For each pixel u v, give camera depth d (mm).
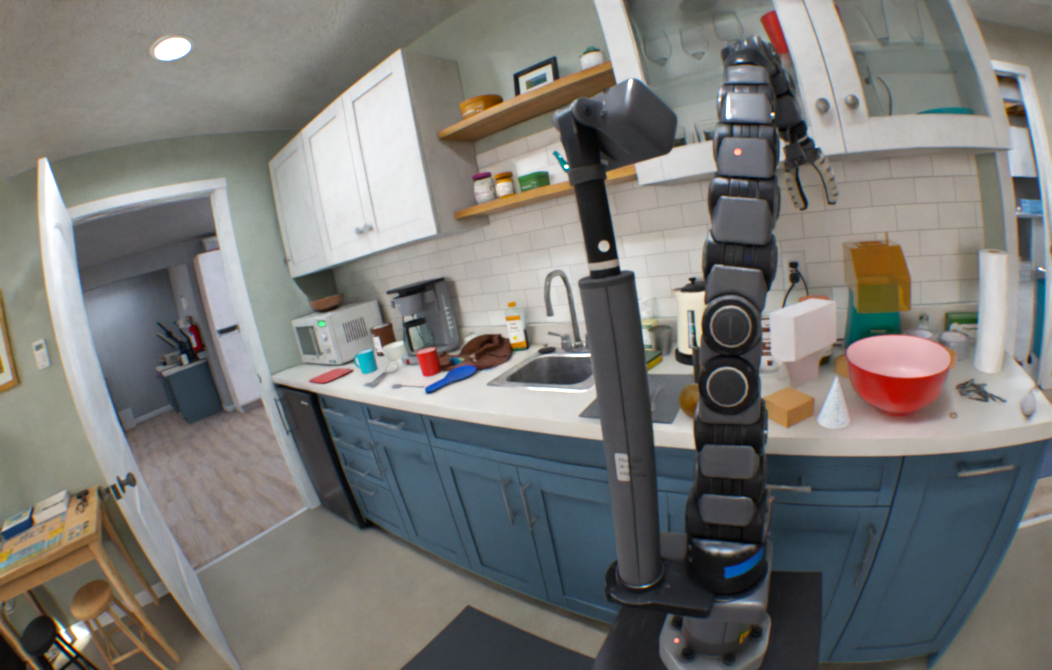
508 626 1304
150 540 981
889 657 550
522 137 1504
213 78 1344
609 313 346
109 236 2734
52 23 400
